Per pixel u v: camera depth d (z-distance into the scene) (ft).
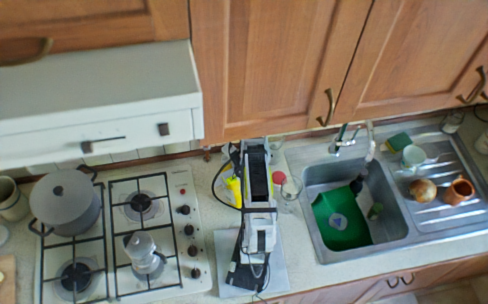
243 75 3.026
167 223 5.176
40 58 2.359
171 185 5.451
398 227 5.502
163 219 5.201
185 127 2.655
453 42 3.207
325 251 5.072
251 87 3.148
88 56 2.537
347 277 4.924
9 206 4.857
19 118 2.286
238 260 4.700
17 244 4.998
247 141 4.261
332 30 2.836
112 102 2.362
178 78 2.470
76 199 4.657
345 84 3.353
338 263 5.008
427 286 7.192
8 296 4.617
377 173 5.850
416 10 2.849
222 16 2.539
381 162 5.759
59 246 4.849
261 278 4.813
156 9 2.400
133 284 4.777
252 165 3.989
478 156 5.873
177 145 5.461
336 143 5.585
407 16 2.890
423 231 5.272
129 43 2.562
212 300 4.737
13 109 2.313
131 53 2.562
